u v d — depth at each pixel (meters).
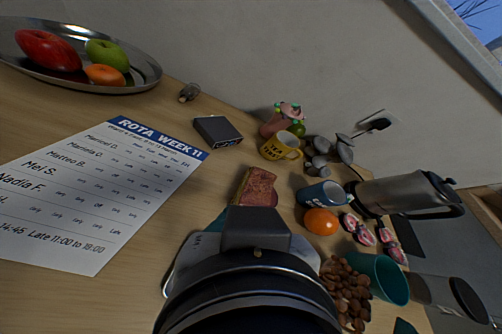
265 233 0.066
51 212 0.199
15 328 0.147
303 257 0.076
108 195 0.235
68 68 0.309
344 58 0.359
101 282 0.186
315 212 0.338
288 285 0.051
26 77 0.282
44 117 0.258
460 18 0.307
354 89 0.416
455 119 0.439
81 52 0.363
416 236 0.767
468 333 1.336
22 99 0.259
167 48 0.411
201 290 0.051
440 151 0.552
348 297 0.235
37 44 0.265
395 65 0.353
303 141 0.599
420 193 0.372
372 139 0.561
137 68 0.408
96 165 0.251
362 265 0.317
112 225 0.218
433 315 1.278
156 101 0.387
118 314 0.178
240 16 0.327
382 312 0.327
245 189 0.301
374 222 0.500
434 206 0.375
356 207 0.476
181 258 0.070
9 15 0.309
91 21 0.388
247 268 0.054
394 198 0.410
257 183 0.322
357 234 0.411
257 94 0.484
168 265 0.221
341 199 0.363
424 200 0.371
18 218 0.185
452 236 0.673
